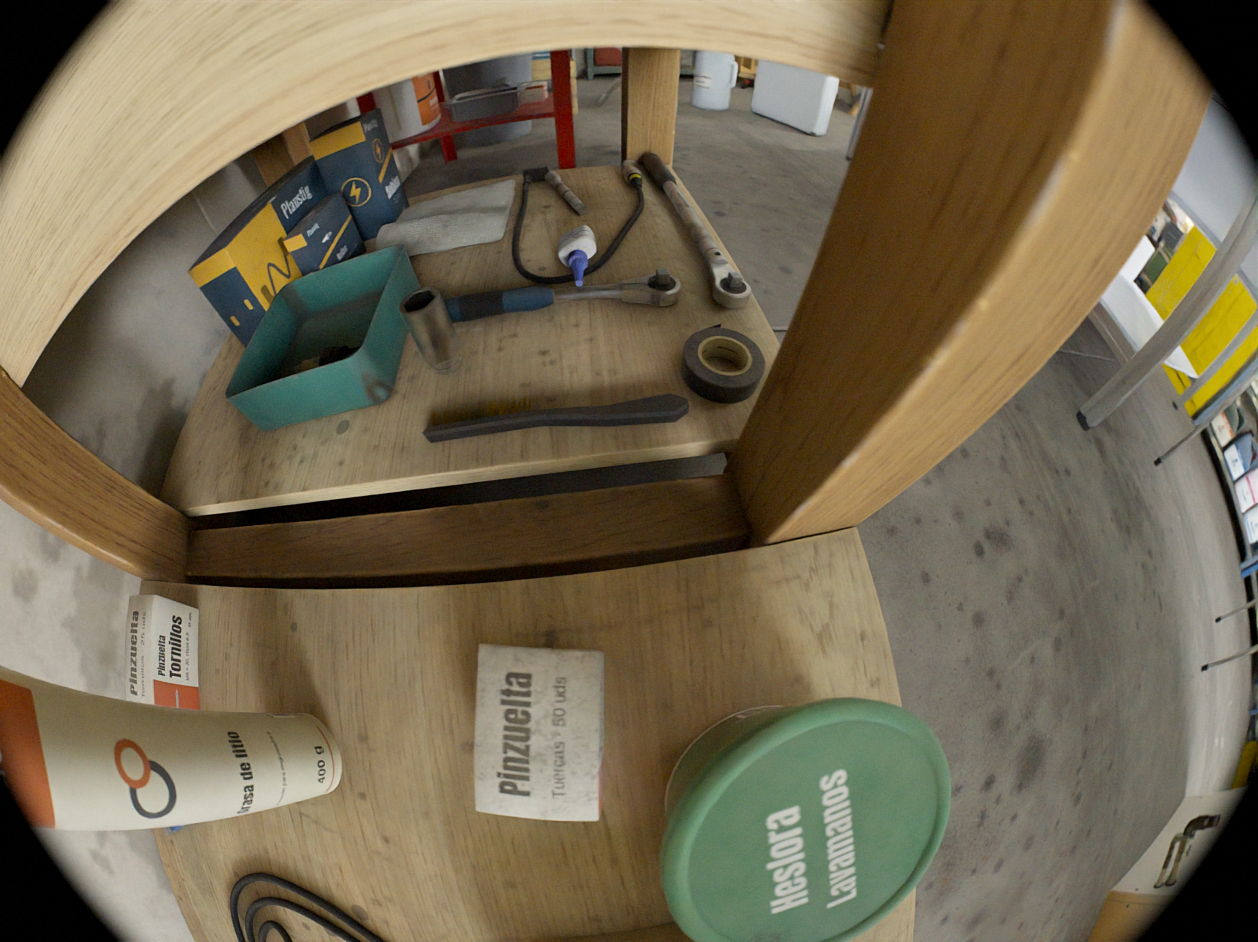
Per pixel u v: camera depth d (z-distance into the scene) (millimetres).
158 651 119
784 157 970
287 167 329
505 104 528
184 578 204
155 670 110
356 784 141
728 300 302
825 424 144
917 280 81
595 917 113
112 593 139
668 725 171
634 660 187
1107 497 402
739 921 70
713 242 333
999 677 291
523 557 232
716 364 281
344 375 225
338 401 244
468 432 242
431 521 242
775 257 631
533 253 353
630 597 203
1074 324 67
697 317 306
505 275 335
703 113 1248
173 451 254
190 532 222
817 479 155
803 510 175
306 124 391
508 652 150
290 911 73
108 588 135
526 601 201
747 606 201
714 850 86
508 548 235
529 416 243
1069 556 355
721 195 759
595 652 152
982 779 232
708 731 164
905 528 388
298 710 156
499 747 130
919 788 89
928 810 83
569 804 120
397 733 160
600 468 420
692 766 131
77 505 90
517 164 867
